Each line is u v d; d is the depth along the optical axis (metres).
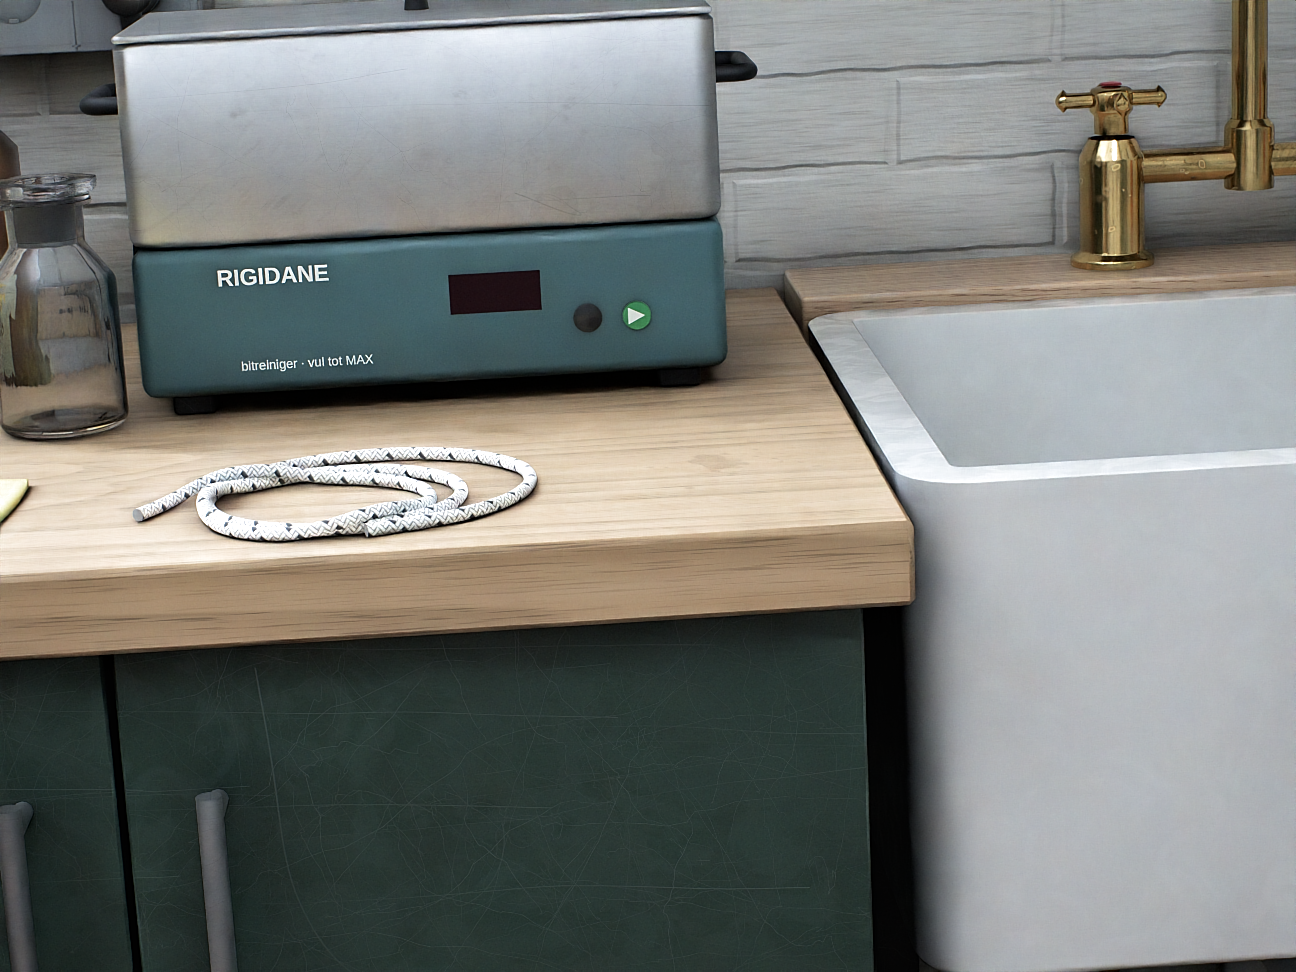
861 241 1.882
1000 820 1.388
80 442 1.515
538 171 1.533
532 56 1.518
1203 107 1.874
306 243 1.540
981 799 1.385
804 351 1.661
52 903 1.317
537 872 1.327
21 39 1.772
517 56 1.518
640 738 1.314
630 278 1.550
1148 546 1.356
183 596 1.264
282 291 1.541
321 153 1.524
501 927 1.332
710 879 1.333
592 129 1.530
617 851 1.327
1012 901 1.399
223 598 1.266
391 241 1.541
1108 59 1.863
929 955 1.422
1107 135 1.835
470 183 1.533
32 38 1.773
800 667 1.310
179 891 1.319
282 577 1.265
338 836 1.317
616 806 1.321
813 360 1.634
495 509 1.324
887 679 1.466
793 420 1.486
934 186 1.876
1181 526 1.355
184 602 1.265
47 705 1.294
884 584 1.282
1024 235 1.888
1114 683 1.373
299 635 1.272
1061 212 1.886
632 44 1.520
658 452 1.430
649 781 1.319
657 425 1.489
